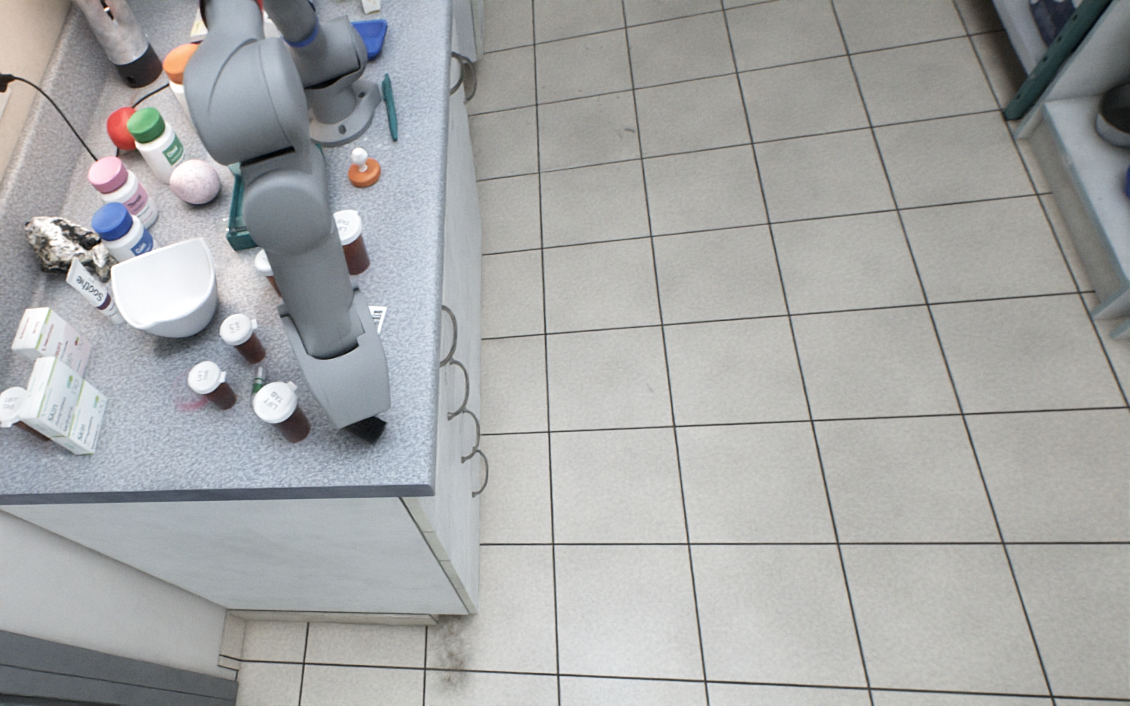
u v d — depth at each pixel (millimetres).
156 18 1200
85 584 1088
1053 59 1552
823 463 1475
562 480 1603
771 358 1601
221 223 941
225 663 1534
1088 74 1513
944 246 1610
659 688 1373
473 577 1330
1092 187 1469
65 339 855
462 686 1468
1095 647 1229
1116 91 1496
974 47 1821
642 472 1564
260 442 775
